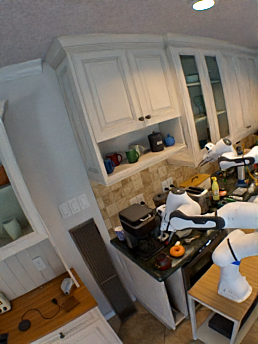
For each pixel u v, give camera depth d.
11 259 1.211
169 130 1.700
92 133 1.149
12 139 1.148
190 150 1.630
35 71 1.141
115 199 1.647
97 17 0.792
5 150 0.892
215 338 1.209
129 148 1.576
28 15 0.580
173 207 0.943
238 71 1.934
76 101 1.144
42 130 1.251
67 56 0.985
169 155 1.532
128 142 1.628
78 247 1.471
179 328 1.516
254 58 2.185
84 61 1.047
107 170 1.322
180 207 0.893
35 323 1.008
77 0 0.593
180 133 1.611
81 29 0.880
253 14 0.939
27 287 1.291
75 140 1.395
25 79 1.125
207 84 1.617
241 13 0.933
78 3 0.618
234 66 1.882
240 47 1.876
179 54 1.393
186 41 1.377
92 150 1.213
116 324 1.711
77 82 1.046
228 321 1.237
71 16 0.711
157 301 1.434
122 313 1.717
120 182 1.652
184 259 1.256
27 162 1.225
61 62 1.086
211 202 1.812
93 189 1.522
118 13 0.800
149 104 1.360
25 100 1.153
